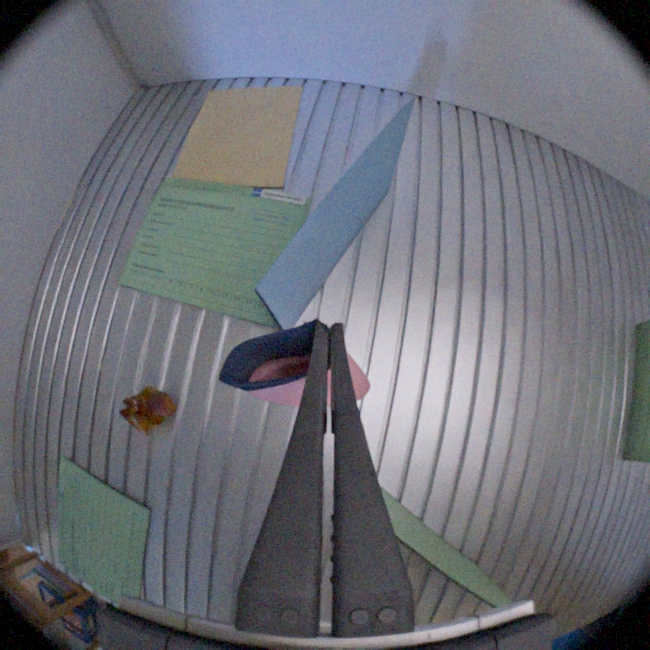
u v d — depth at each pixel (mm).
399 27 443
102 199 583
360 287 529
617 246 548
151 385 502
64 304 535
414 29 439
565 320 512
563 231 551
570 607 365
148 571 427
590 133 504
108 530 437
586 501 434
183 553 439
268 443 482
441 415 486
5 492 410
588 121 473
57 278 548
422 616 404
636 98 309
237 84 644
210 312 525
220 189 567
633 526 399
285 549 65
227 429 487
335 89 630
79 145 550
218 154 587
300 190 568
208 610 421
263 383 142
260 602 54
